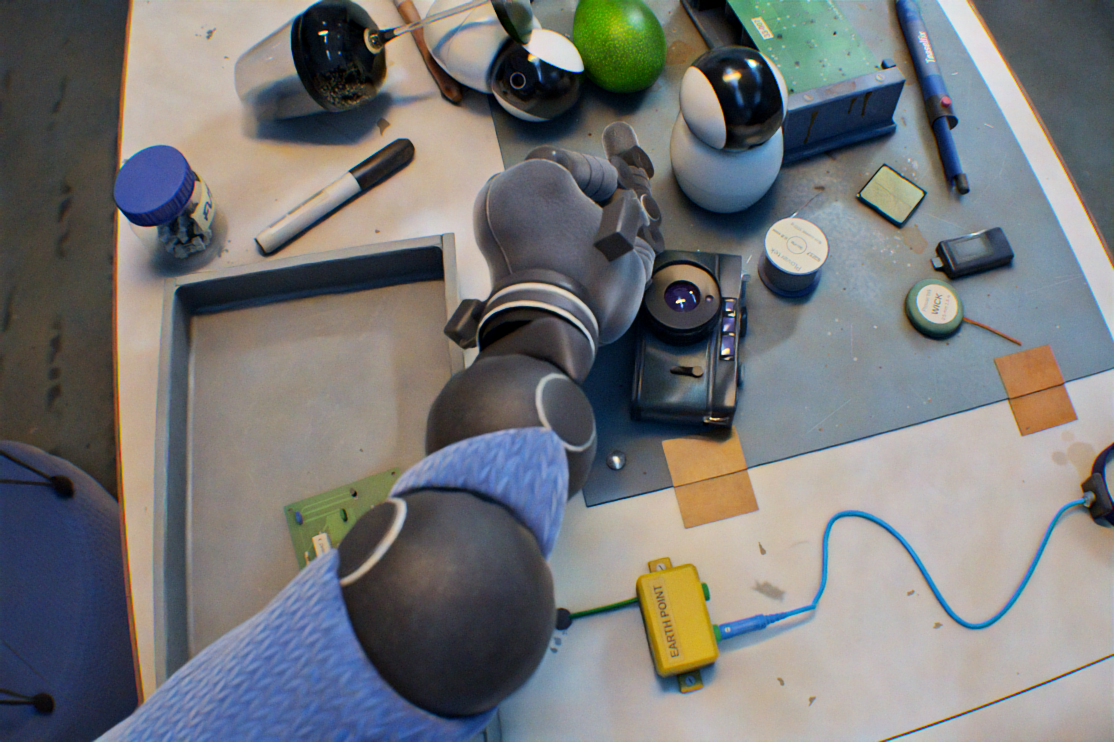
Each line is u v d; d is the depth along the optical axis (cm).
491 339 48.5
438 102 73.7
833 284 65.7
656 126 71.6
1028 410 61.5
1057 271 65.5
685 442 61.8
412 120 73.1
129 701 129.5
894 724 54.3
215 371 65.1
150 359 66.2
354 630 33.8
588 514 60.5
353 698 32.5
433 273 67.1
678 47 74.6
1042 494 59.3
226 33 78.5
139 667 57.4
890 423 61.6
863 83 65.2
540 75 66.3
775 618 55.6
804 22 68.3
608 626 57.7
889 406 62.1
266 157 72.6
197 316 66.9
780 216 68.0
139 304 68.0
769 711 55.1
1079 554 57.5
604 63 68.0
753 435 61.8
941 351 63.4
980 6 179.7
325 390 64.1
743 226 67.8
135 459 63.2
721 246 67.2
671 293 60.1
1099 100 169.6
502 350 46.6
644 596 55.4
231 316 66.7
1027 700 54.1
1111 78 171.9
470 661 33.3
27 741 114.7
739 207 65.9
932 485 60.0
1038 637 55.6
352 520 60.1
